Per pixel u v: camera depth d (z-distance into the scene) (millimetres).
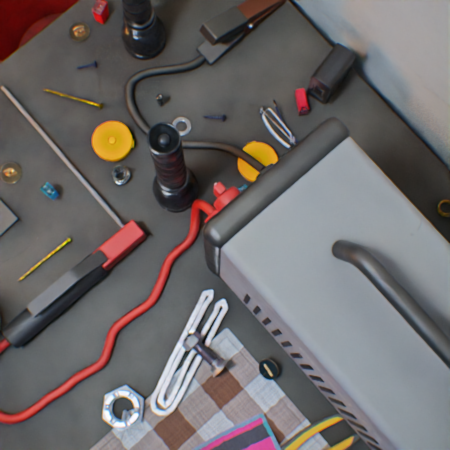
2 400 883
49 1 1714
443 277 660
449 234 922
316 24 1007
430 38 796
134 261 913
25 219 921
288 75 956
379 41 895
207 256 785
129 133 927
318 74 894
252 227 667
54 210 923
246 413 882
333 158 678
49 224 920
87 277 879
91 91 950
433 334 602
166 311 903
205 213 924
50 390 886
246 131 943
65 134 940
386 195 673
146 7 850
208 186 930
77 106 947
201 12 970
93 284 890
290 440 866
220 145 924
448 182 933
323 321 653
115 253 884
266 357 894
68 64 956
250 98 950
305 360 749
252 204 666
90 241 917
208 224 666
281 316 659
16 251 914
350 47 971
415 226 668
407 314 607
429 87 874
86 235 918
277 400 884
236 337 898
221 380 888
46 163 934
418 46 828
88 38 963
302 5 1002
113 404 883
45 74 954
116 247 886
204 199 927
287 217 668
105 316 901
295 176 673
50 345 895
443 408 641
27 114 936
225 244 666
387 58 909
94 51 960
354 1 876
